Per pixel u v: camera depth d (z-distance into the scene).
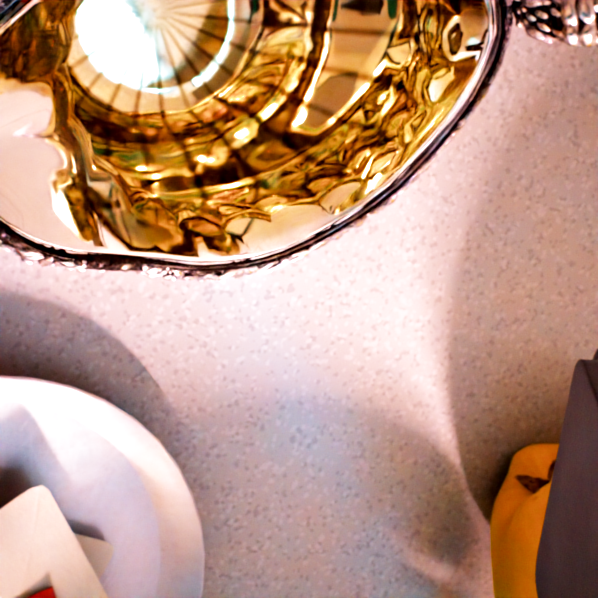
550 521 0.144
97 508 0.359
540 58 0.377
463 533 0.418
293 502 0.388
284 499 0.387
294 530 0.391
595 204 0.400
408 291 0.382
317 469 0.388
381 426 0.393
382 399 0.390
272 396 0.375
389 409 0.392
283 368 0.373
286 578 0.395
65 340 0.344
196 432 0.368
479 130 0.376
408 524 0.408
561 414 0.419
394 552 0.409
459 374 0.399
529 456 0.405
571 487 0.136
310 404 0.380
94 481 0.356
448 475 0.409
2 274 0.332
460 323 0.393
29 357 0.342
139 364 0.355
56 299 0.340
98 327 0.347
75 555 0.348
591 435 0.130
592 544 0.127
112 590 0.369
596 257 0.406
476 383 0.402
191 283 0.354
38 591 0.344
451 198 0.379
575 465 0.135
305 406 0.380
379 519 0.403
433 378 0.395
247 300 0.362
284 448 0.381
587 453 0.131
